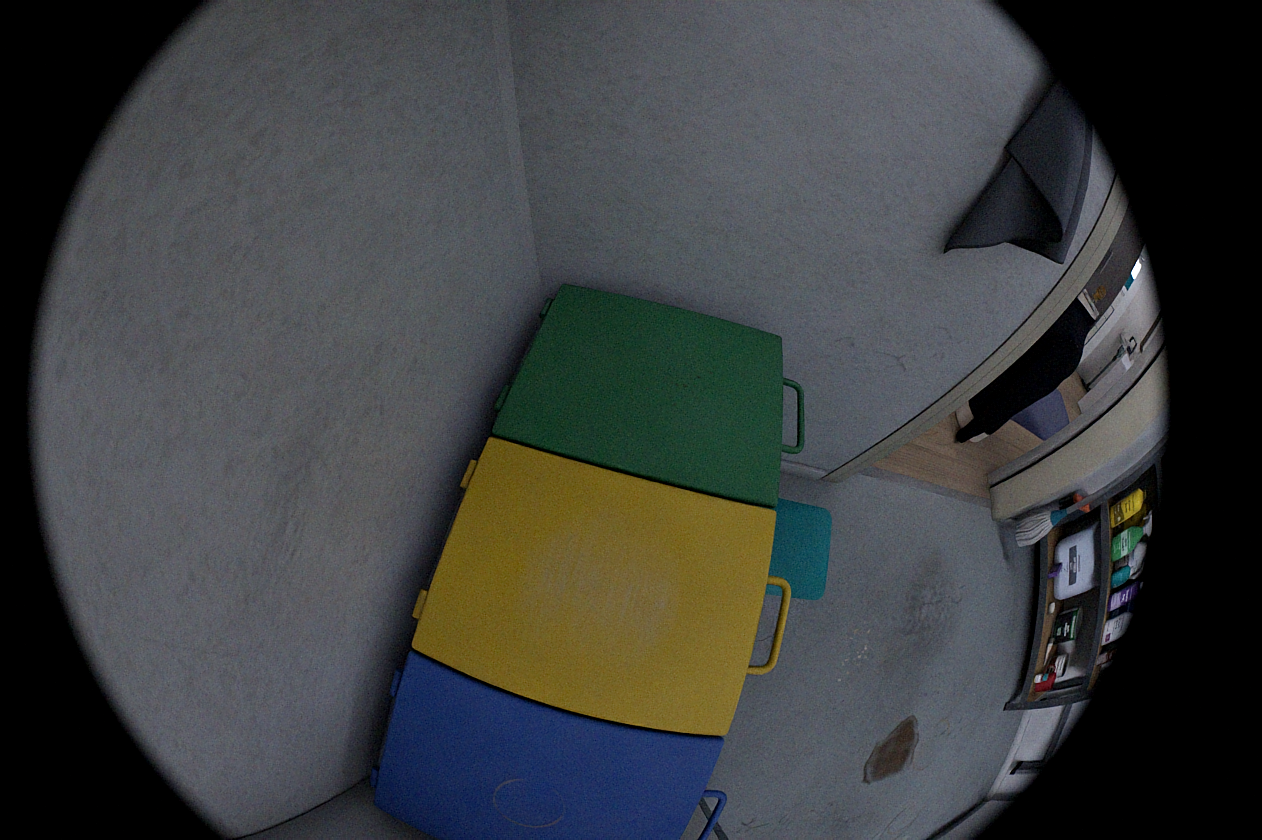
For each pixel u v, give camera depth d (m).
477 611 0.269
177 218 0.053
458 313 0.320
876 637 0.597
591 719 0.228
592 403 0.367
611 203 0.363
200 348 0.088
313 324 0.160
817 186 0.263
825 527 0.744
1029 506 0.534
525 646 0.257
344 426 0.207
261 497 0.139
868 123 0.181
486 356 0.407
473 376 0.387
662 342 0.406
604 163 0.319
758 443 0.347
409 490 0.306
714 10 0.146
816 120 0.205
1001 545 0.646
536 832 0.157
